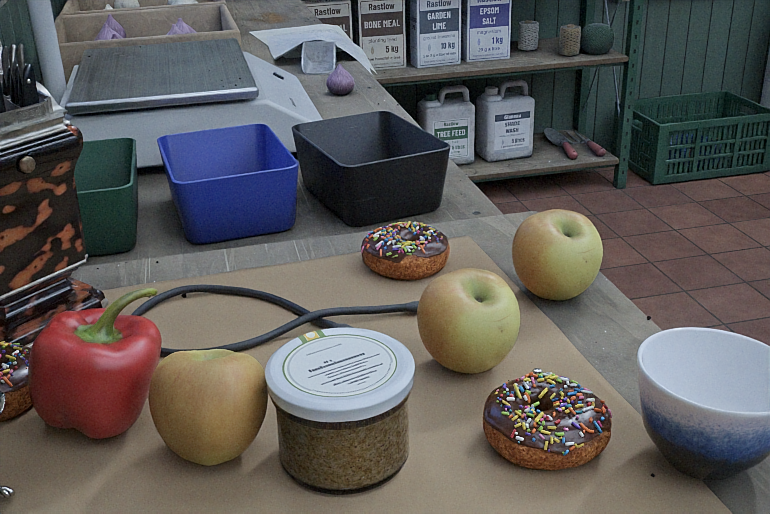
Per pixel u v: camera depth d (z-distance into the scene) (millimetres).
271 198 897
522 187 3323
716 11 3502
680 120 3586
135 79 1120
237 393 485
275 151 986
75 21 1545
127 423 533
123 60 1223
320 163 949
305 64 1566
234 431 489
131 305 702
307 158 989
